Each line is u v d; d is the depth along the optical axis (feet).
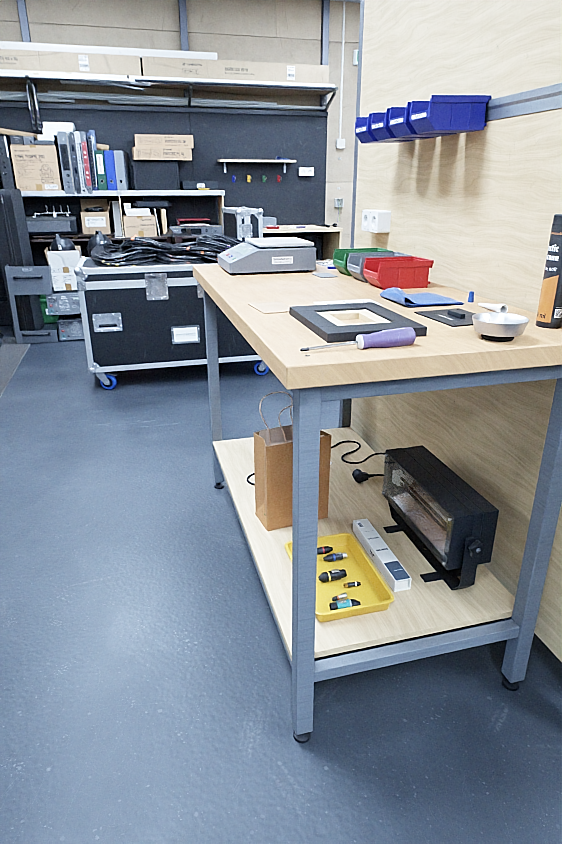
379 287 5.203
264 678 4.743
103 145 16.461
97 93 16.028
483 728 4.301
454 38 4.923
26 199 16.590
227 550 6.413
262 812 3.728
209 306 6.768
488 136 4.609
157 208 16.878
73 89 16.120
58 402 10.832
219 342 11.631
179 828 3.636
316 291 5.052
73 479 7.979
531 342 3.389
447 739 4.217
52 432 9.509
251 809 3.746
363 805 3.769
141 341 11.205
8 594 5.729
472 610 4.459
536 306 4.261
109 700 4.544
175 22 16.164
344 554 5.037
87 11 15.551
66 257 15.166
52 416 10.172
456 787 3.880
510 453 4.743
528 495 4.571
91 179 16.244
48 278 14.431
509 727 4.309
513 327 3.306
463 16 4.770
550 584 4.421
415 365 3.145
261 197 18.268
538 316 3.756
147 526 6.870
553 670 4.814
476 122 4.573
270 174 18.082
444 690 4.626
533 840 3.565
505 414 4.756
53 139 15.433
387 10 6.027
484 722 4.349
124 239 16.511
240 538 6.631
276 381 11.968
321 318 3.746
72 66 15.186
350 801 3.793
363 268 5.448
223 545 6.503
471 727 4.310
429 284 5.397
